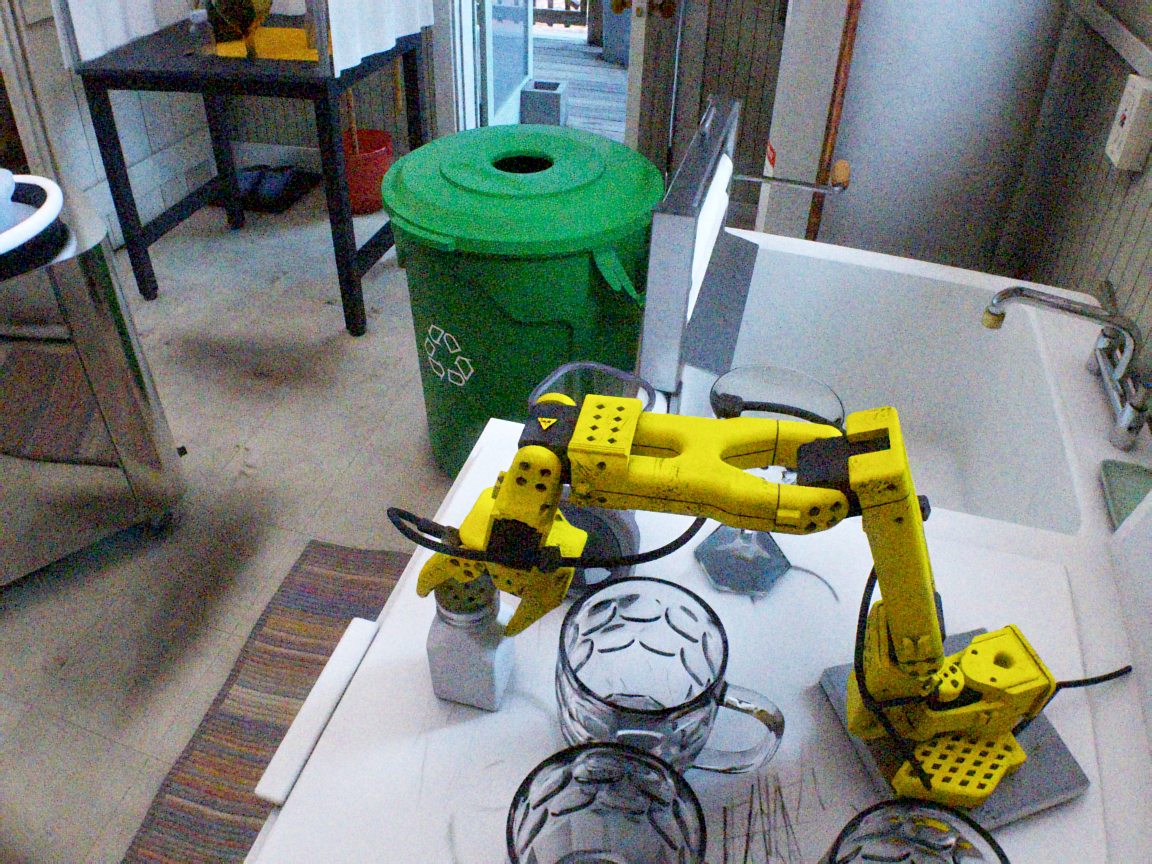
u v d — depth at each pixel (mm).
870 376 1312
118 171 2413
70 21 2112
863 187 1373
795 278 1254
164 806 1397
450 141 1829
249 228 3108
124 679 1606
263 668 1635
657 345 908
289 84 2077
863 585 645
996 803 488
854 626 615
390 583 1814
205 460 2113
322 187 3392
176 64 2167
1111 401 915
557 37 5240
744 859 479
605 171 1712
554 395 433
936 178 1325
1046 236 1482
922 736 497
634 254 1690
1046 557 690
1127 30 1153
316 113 2110
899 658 428
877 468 368
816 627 614
